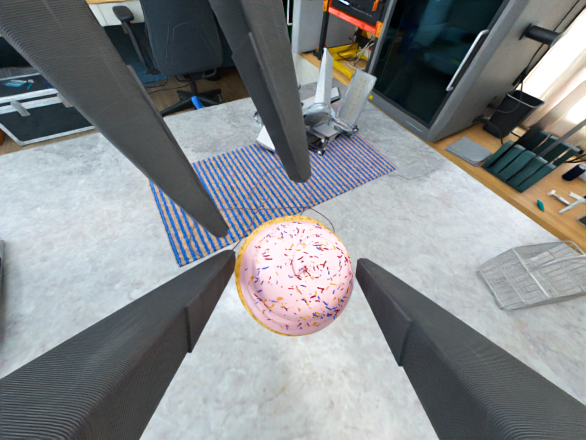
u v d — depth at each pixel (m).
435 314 0.066
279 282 0.092
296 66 1.701
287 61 0.081
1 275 0.443
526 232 0.576
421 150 0.741
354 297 0.459
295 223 0.107
